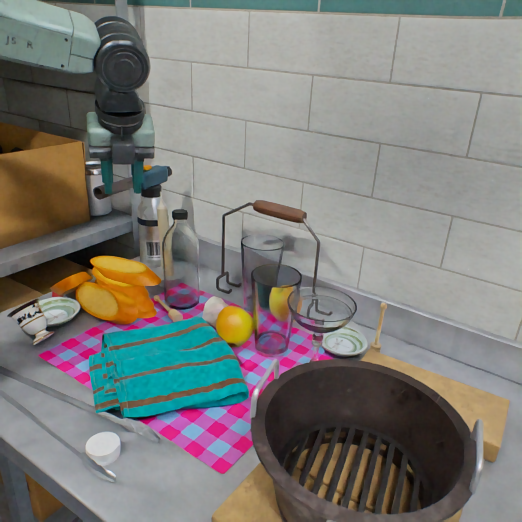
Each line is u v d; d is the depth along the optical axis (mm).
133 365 752
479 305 859
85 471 617
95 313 926
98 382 753
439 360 877
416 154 833
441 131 798
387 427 616
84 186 1139
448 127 790
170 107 1112
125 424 681
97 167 1159
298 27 877
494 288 835
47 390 737
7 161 968
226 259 1120
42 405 718
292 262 1062
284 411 584
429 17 753
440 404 559
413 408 588
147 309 928
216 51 992
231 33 958
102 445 632
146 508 574
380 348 865
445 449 538
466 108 766
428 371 793
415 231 880
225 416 716
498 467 661
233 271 1121
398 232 899
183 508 577
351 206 935
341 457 581
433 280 892
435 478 544
